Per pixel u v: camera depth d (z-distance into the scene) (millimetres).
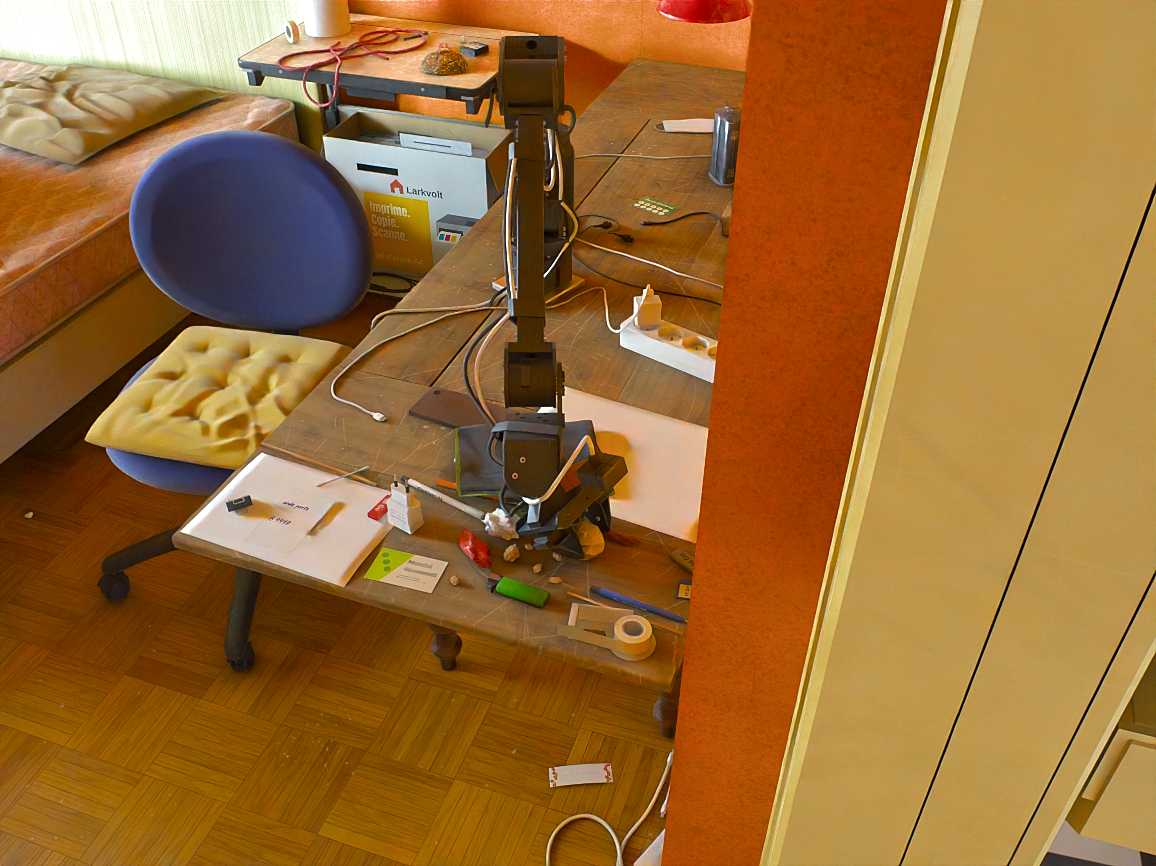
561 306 1790
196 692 2037
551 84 1299
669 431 1516
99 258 2497
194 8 3085
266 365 2028
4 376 2300
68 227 2457
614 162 2275
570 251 1798
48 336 2406
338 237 2045
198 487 1892
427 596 1258
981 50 108
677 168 2244
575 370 1638
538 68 1301
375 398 1576
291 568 1293
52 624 2171
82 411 2757
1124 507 134
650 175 2215
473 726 1980
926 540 148
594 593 1264
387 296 3016
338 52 2719
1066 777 167
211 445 1841
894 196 499
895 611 157
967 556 147
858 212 509
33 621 2177
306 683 2057
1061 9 103
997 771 171
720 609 706
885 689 168
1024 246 118
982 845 184
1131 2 100
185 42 3169
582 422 1504
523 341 1239
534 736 1963
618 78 2687
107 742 1943
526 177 1287
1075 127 109
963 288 124
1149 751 161
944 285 124
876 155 490
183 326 3091
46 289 2364
